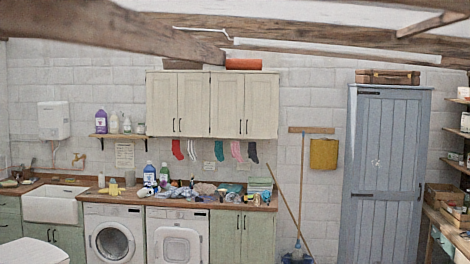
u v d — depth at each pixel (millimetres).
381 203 3661
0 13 752
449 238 3135
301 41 2364
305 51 3575
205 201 3828
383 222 3684
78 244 3995
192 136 3970
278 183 4266
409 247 3681
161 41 1859
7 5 771
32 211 3953
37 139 4515
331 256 4312
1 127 4415
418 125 3521
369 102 3548
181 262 3863
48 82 4411
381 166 3613
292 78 4088
